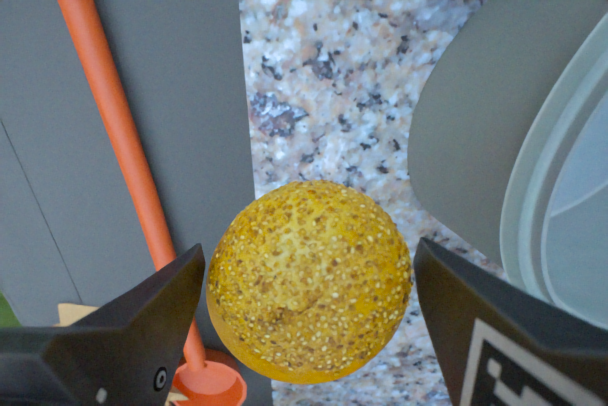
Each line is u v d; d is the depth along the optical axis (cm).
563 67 10.7
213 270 12.2
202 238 25.0
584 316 14.1
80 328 8.0
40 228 25.2
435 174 17.8
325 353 10.7
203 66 19.1
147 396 10.0
